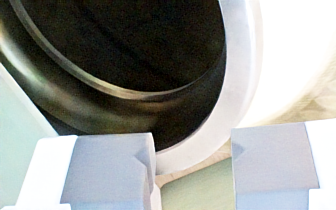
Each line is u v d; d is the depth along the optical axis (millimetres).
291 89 193
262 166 83
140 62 287
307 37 179
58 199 82
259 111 202
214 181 370
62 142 92
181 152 181
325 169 81
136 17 295
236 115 165
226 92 163
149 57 289
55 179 85
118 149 90
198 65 289
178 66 288
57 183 84
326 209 76
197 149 178
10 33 209
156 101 202
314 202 78
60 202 81
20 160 110
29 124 114
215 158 397
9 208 80
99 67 280
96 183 84
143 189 82
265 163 84
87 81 213
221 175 370
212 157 398
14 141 111
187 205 366
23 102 114
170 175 424
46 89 209
